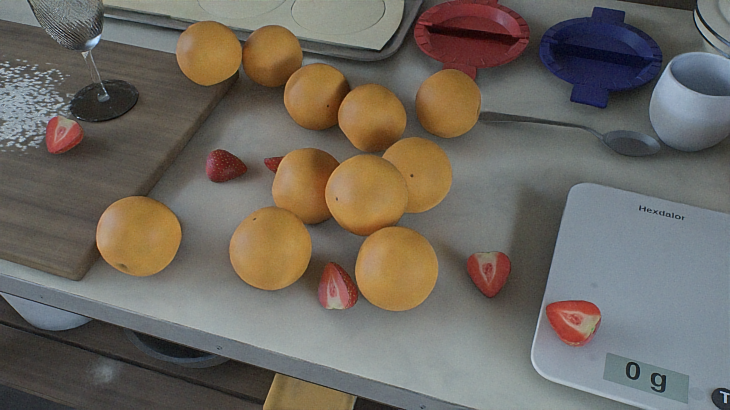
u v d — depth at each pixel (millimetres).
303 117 704
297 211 607
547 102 765
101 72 792
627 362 519
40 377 1235
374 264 536
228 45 729
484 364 541
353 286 562
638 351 526
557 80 793
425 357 547
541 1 912
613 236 606
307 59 832
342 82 707
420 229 640
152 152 695
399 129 679
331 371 542
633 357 523
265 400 1195
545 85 787
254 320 575
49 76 789
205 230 645
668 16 880
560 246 599
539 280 597
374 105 663
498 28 862
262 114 762
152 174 677
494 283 576
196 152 721
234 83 802
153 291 598
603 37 844
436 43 843
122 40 870
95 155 694
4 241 617
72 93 766
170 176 697
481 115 747
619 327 541
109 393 1211
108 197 653
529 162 699
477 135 730
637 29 833
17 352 1272
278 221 561
